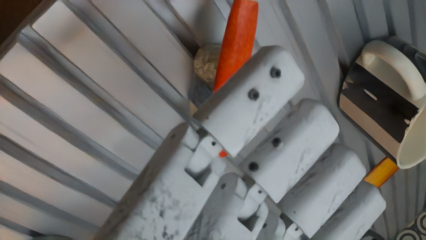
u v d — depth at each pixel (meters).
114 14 0.166
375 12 0.250
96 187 0.231
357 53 0.270
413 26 0.291
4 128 0.173
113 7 0.164
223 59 0.170
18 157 0.190
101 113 0.198
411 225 0.730
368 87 0.253
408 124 0.223
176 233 0.071
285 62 0.081
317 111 0.088
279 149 0.087
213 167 0.082
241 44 0.165
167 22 0.195
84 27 0.163
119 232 0.065
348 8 0.235
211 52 0.188
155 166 0.075
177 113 0.224
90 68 0.178
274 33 0.220
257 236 0.096
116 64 0.184
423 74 0.223
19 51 0.154
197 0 0.182
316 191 0.095
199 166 0.080
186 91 0.217
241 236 0.083
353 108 0.273
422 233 0.707
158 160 0.077
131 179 0.243
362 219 0.104
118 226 0.066
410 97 0.223
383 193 0.503
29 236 0.231
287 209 0.096
